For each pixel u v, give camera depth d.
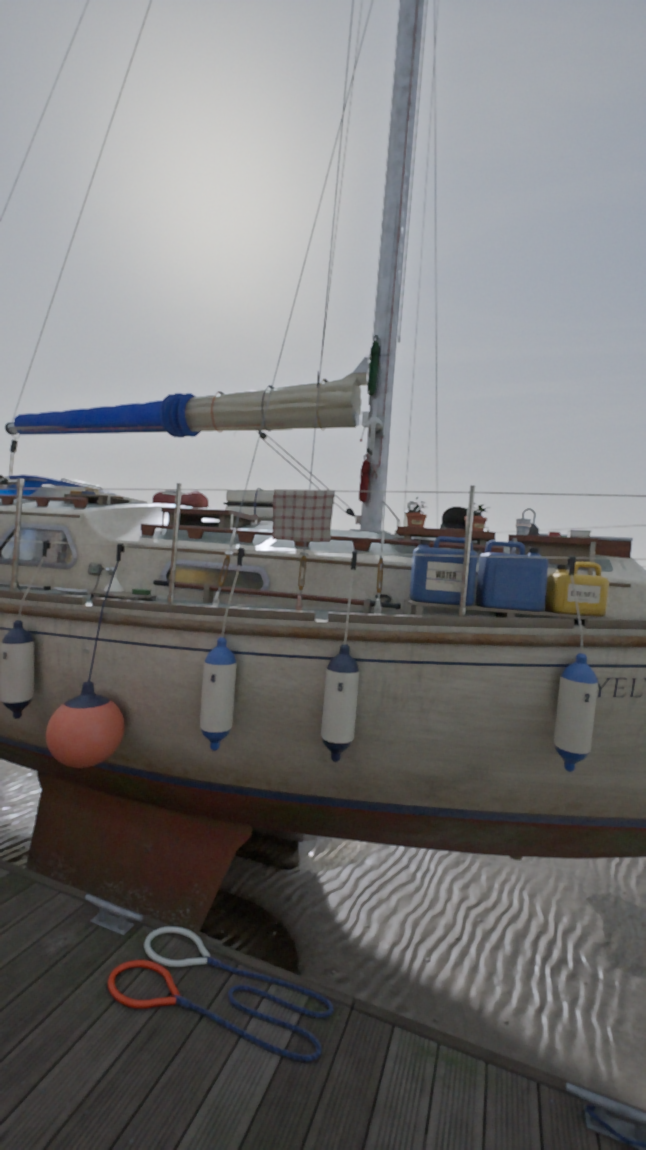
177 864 3.107
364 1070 1.469
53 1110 1.302
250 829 3.076
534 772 2.343
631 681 2.186
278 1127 1.304
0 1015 1.550
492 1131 1.335
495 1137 1.321
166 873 3.106
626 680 2.183
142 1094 1.357
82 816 3.412
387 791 2.444
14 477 3.826
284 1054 1.488
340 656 2.106
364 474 3.375
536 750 2.284
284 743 2.357
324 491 2.293
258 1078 1.423
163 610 2.356
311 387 3.499
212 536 3.029
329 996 1.712
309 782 2.466
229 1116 1.320
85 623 2.479
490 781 2.370
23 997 1.617
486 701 2.194
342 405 3.412
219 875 3.038
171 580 2.408
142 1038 1.512
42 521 3.270
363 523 3.415
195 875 3.060
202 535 3.003
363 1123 1.329
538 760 2.309
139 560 2.969
